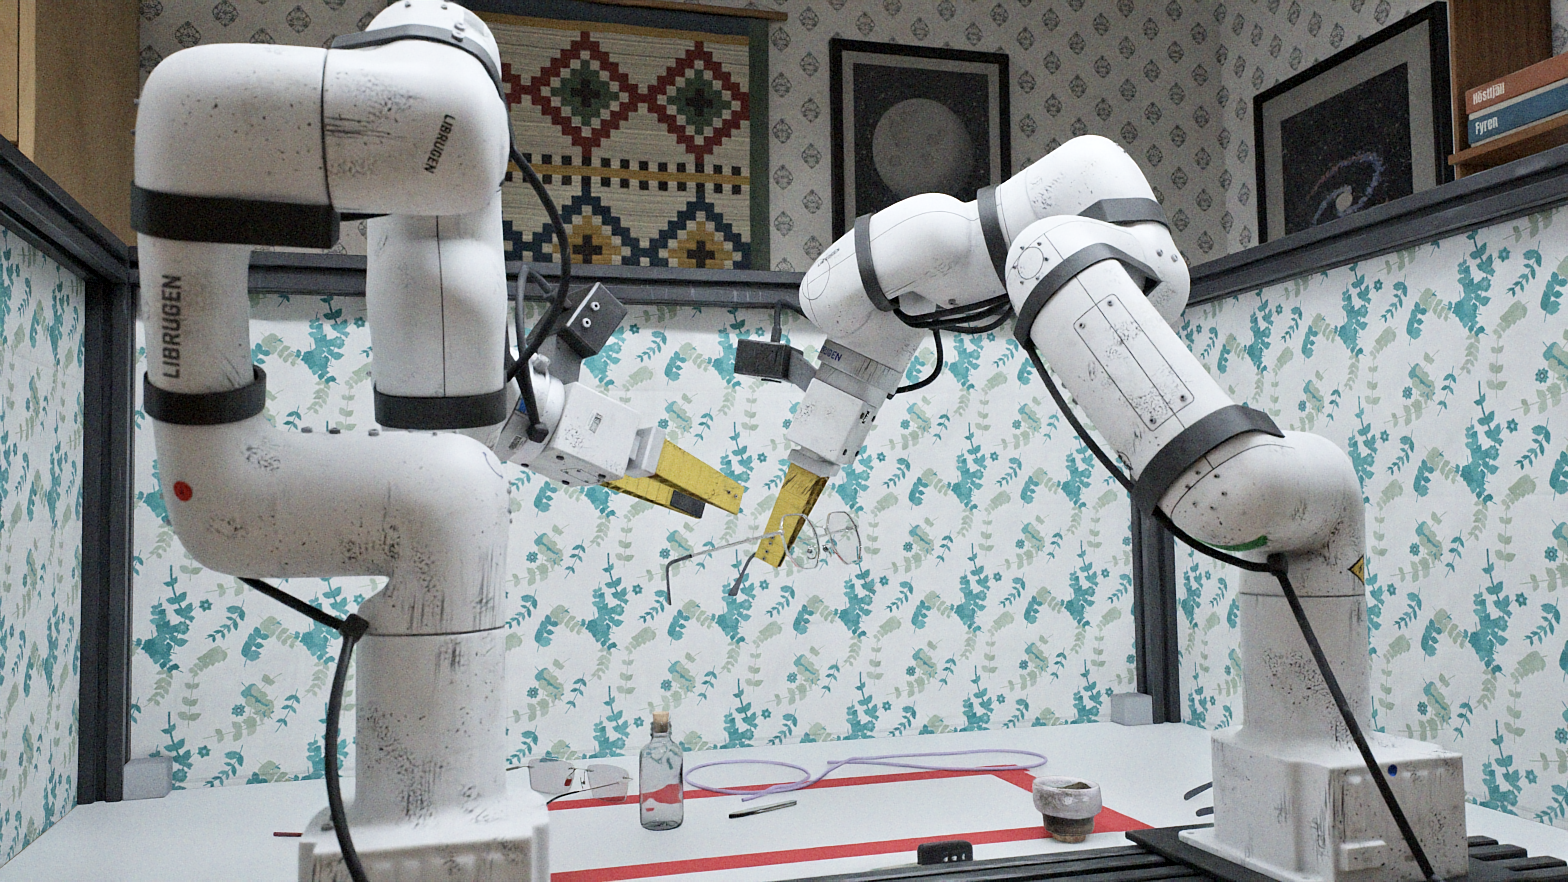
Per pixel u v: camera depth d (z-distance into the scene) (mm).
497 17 2542
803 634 1525
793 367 1133
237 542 647
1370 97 2519
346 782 1344
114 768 1277
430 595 663
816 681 1526
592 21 2593
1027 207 975
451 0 2519
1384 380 1273
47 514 1168
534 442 872
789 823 1130
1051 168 964
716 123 2656
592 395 891
